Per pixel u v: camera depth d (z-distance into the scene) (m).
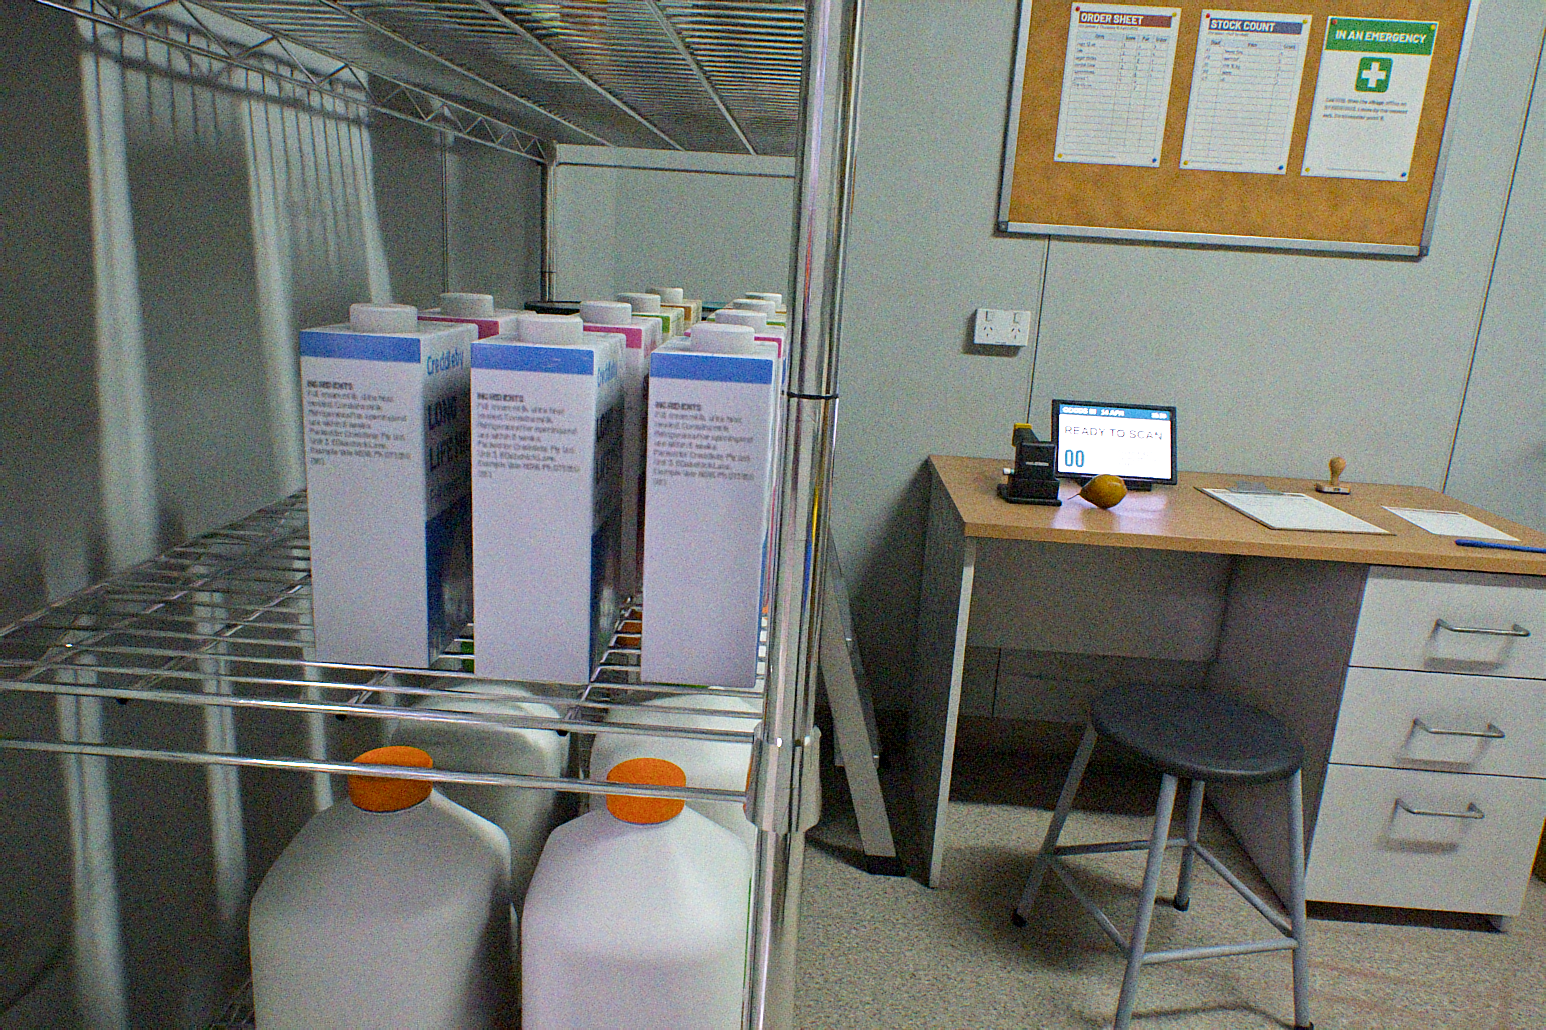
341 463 0.510
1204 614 2.349
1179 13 2.094
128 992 0.724
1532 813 1.857
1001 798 2.319
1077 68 2.127
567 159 1.802
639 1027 0.587
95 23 0.602
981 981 1.728
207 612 0.790
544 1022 0.592
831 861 2.042
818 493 0.448
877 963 1.757
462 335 0.555
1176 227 2.195
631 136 1.451
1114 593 2.346
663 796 0.496
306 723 0.965
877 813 1.983
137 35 0.635
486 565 0.515
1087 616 2.362
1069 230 2.201
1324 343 2.252
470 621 0.607
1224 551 1.749
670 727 0.490
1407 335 2.240
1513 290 2.209
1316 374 2.268
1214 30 2.099
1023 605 2.362
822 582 0.464
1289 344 2.255
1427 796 1.858
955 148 2.187
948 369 2.300
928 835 2.017
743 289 2.277
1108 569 2.333
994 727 2.499
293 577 0.921
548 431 0.498
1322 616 1.904
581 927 0.581
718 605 0.524
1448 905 1.908
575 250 1.906
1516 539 1.861
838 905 1.906
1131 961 1.556
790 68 0.817
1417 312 2.228
